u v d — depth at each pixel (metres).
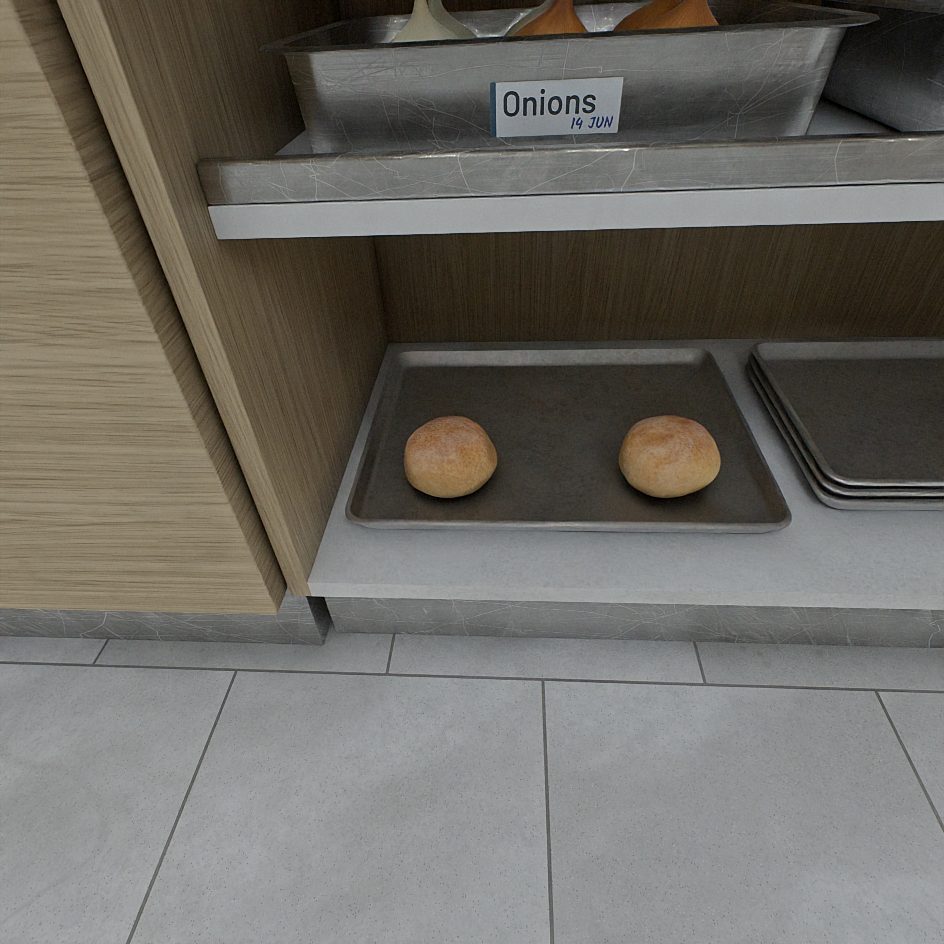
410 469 0.534
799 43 0.293
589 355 0.710
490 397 0.669
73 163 0.260
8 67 0.238
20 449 0.375
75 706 0.557
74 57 0.256
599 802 0.473
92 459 0.377
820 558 0.475
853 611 0.532
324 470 0.524
